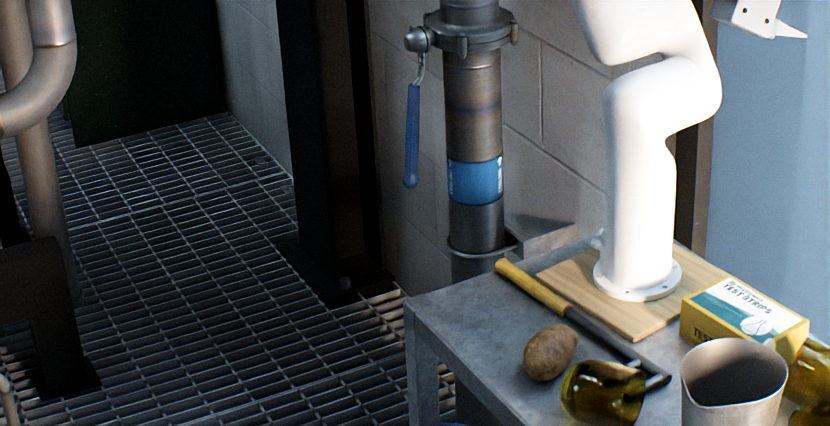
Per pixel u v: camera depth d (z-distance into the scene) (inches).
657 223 65.27
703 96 64.26
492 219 90.39
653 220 65.13
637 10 64.18
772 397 49.89
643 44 64.38
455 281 93.18
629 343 63.51
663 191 64.74
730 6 50.55
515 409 59.55
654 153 63.60
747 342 53.67
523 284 68.73
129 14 159.73
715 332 60.86
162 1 161.07
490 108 87.37
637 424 57.35
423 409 70.93
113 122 163.08
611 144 64.78
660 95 63.12
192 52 164.84
